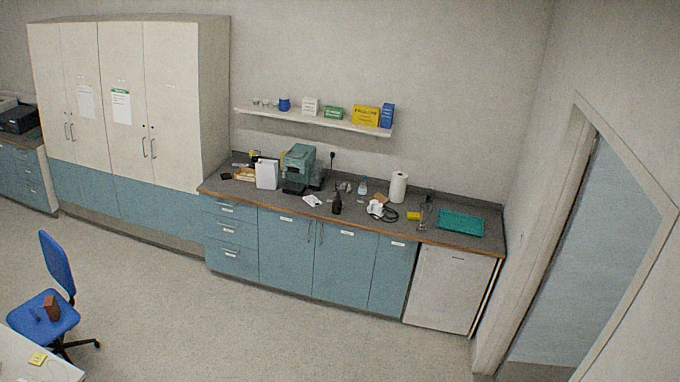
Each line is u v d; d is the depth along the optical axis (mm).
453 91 2937
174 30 2711
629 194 1952
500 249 2771
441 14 2706
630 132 1215
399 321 3341
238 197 3049
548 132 2313
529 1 2495
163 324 3025
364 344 3101
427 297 3092
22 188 3862
